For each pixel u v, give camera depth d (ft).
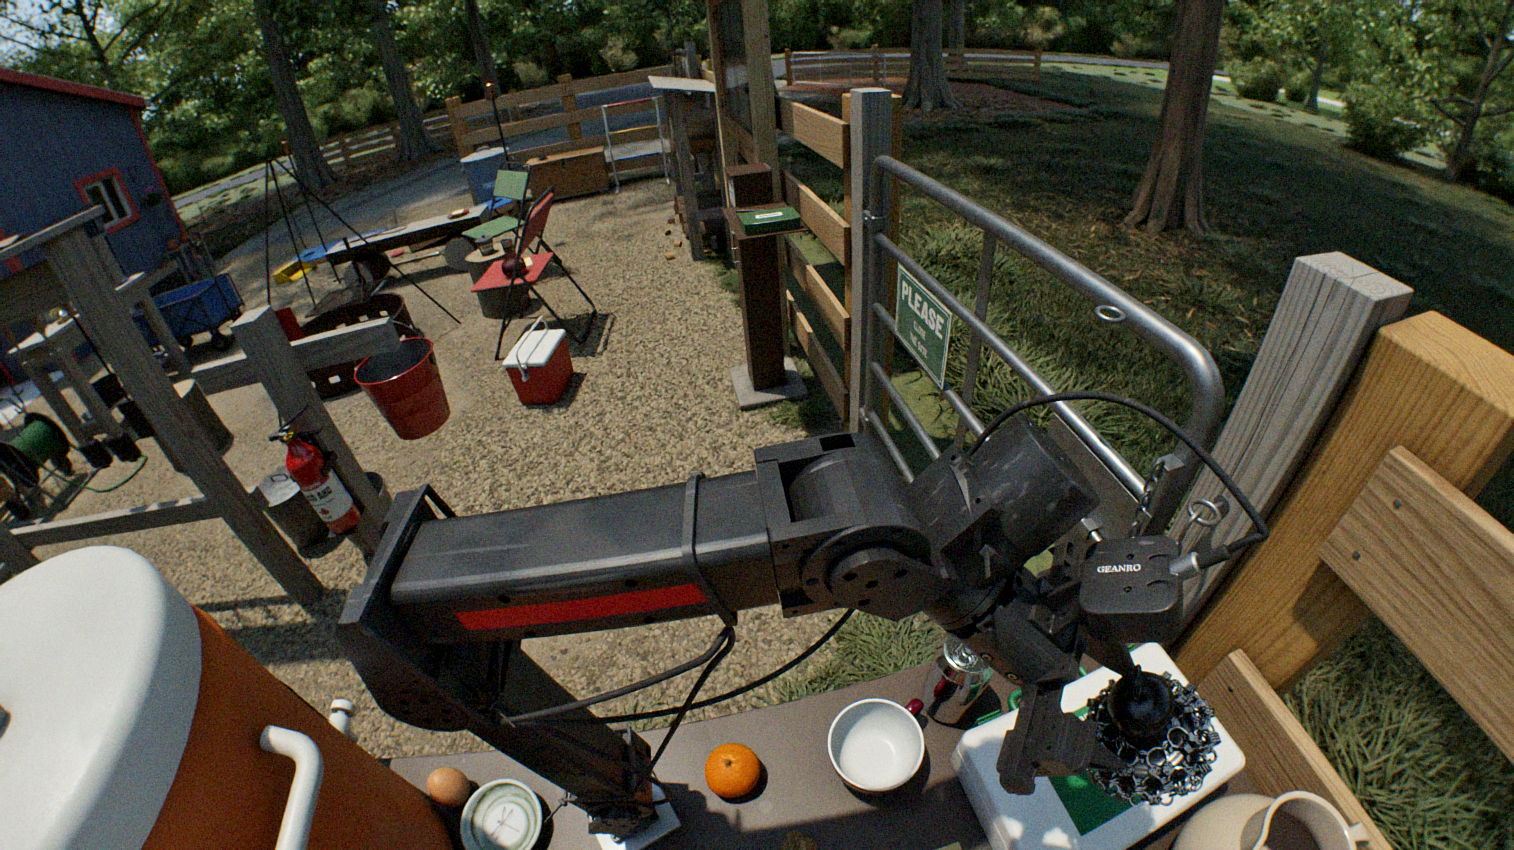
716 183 16.416
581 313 11.424
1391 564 1.076
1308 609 1.422
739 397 8.329
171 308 11.087
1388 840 2.370
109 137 15.161
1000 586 0.868
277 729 0.887
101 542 6.423
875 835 1.536
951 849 1.461
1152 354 8.188
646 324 10.746
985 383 8.008
